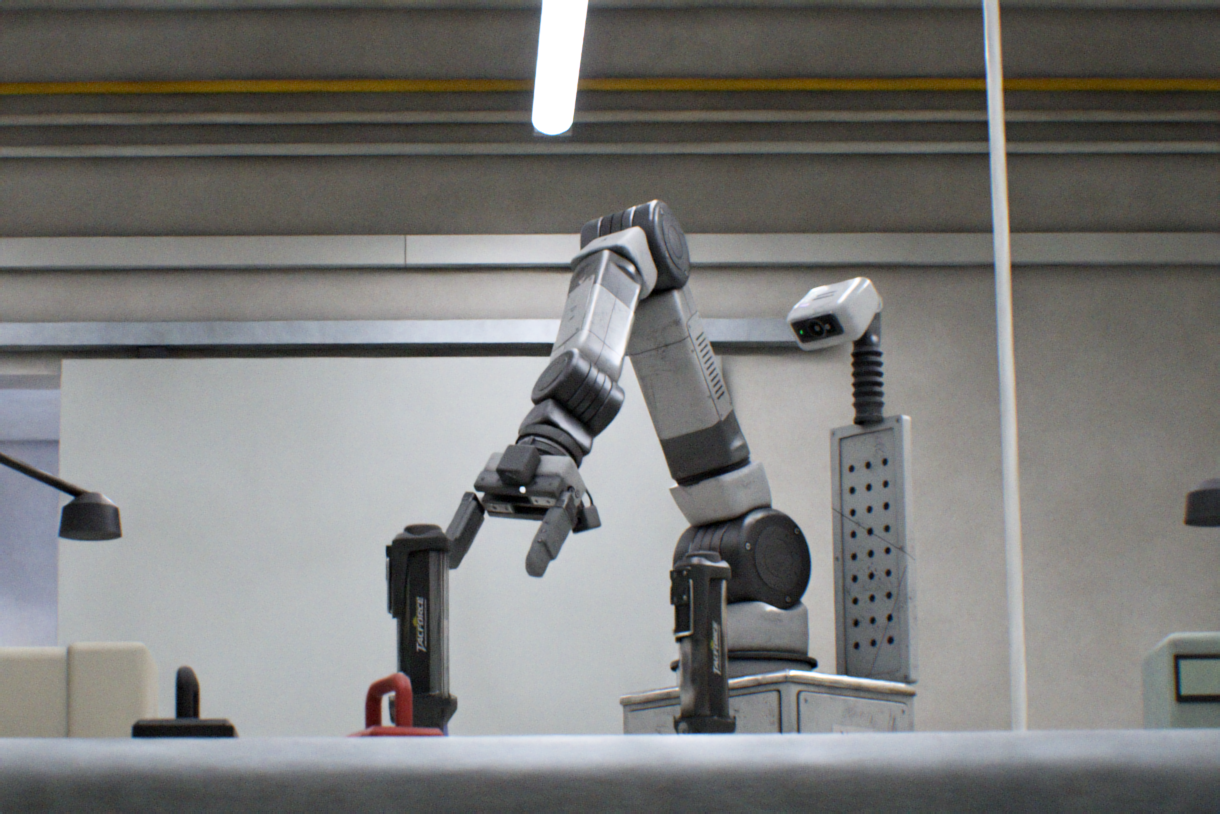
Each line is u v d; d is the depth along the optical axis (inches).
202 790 88.28
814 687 152.21
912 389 301.94
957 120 305.74
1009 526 207.13
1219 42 308.70
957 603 298.17
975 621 297.87
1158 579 298.78
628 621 295.36
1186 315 303.57
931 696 296.52
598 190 305.24
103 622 294.84
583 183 305.36
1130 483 300.47
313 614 295.18
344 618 295.15
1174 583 298.73
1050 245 303.08
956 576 298.65
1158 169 306.23
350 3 306.84
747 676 152.87
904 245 302.92
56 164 305.18
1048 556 299.09
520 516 143.80
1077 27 308.81
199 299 302.86
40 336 299.81
